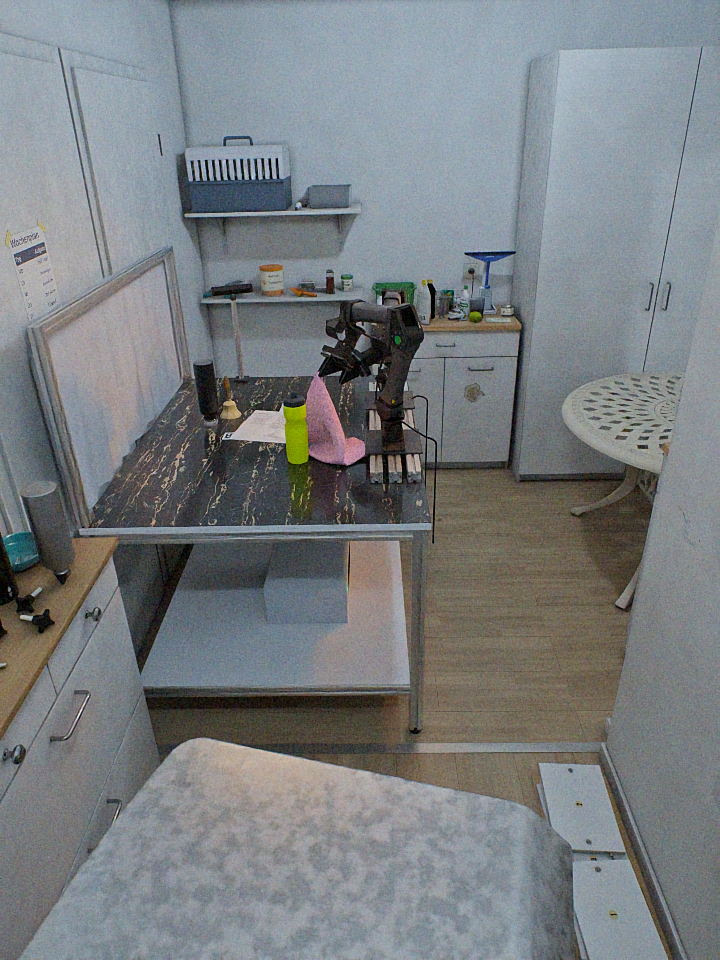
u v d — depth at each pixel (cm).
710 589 144.8
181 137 344.9
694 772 153.3
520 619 276.2
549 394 354.8
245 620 244.4
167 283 279.5
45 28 200.7
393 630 237.5
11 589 145.7
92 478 200.3
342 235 375.5
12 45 178.8
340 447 215.7
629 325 337.0
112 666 169.3
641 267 323.8
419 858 87.4
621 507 354.2
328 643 232.3
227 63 337.8
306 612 239.7
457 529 339.0
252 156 327.6
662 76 286.8
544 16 326.6
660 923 170.4
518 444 375.6
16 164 177.3
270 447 232.2
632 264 323.2
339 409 262.1
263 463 221.2
